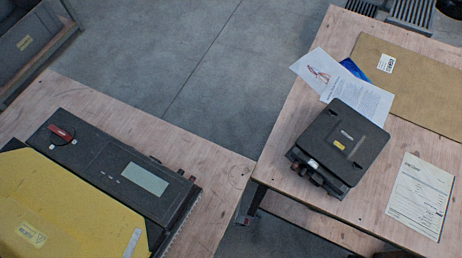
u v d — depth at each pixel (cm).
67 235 48.9
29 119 77.8
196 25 207.7
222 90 183.6
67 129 61.9
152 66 189.3
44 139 61.1
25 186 54.0
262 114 177.1
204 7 216.4
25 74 172.4
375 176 77.5
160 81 184.3
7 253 47.2
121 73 185.6
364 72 92.9
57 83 83.4
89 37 197.7
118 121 78.9
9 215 49.9
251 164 75.2
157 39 200.0
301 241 145.0
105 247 49.8
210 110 176.5
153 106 175.8
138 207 55.8
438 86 91.9
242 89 184.7
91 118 78.9
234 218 122.2
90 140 61.5
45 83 83.2
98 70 185.7
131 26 204.2
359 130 76.5
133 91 179.9
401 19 151.7
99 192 54.2
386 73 93.2
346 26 102.4
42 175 55.1
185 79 186.0
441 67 95.5
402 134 83.8
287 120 83.9
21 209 50.4
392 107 87.3
